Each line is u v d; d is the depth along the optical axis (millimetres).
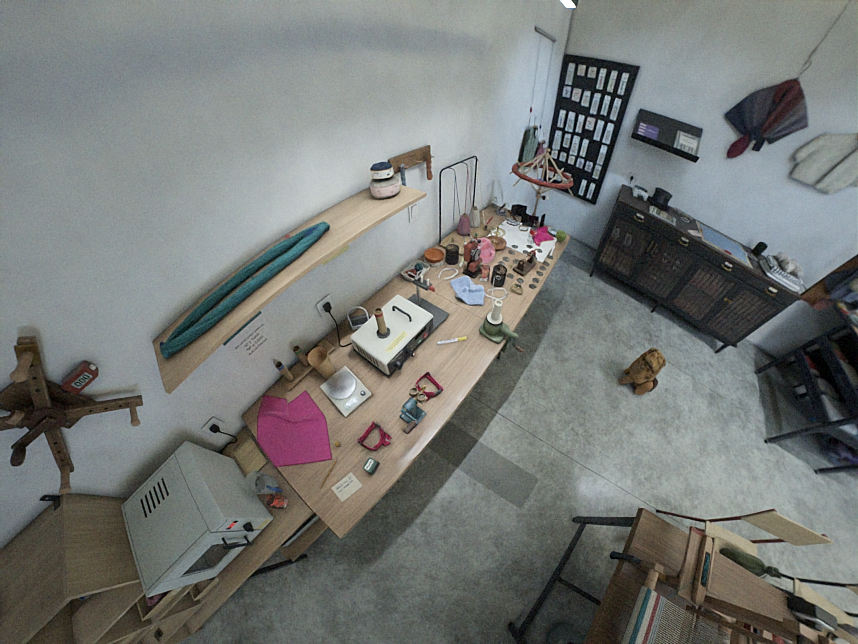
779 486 1075
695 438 1481
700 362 1919
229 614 931
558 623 913
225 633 857
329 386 1084
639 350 2089
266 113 548
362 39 592
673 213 1869
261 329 949
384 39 641
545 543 1245
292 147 680
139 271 475
